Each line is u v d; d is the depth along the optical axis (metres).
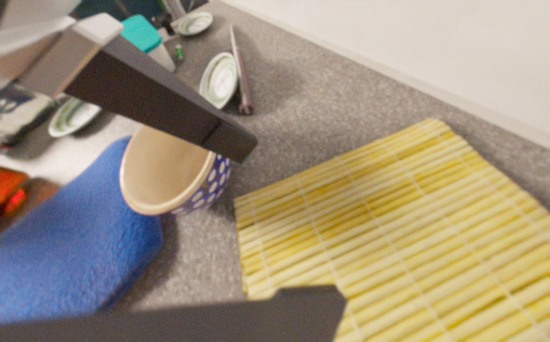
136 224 0.167
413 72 0.229
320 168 0.181
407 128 0.191
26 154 0.288
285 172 0.191
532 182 0.148
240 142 0.096
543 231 0.124
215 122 0.089
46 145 0.293
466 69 0.185
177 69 0.362
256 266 0.143
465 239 0.129
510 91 0.168
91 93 0.065
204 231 0.171
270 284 0.135
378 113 0.214
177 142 0.209
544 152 0.159
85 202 0.194
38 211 0.198
